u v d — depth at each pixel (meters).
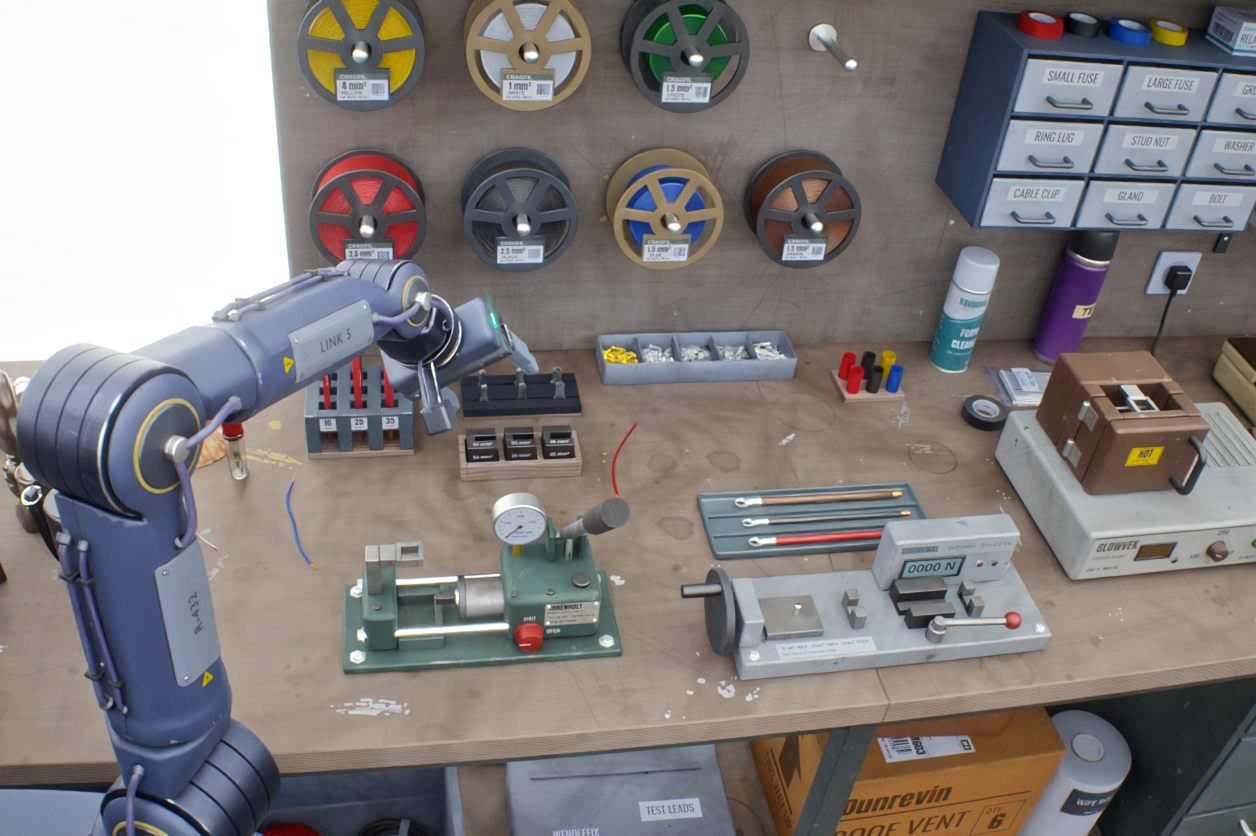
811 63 1.562
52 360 0.668
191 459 0.698
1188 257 1.878
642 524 1.508
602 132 1.577
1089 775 1.814
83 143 1.841
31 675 1.223
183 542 0.709
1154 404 1.470
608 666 1.317
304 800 1.878
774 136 1.625
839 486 1.580
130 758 0.776
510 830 1.829
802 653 1.317
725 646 1.286
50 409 0.650
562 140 1.575
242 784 0.840
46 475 0.665
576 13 1.378
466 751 1.231
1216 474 1.542
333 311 0.856
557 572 1.309
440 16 1.437
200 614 0.750
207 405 0.721
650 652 1.339
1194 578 1.510
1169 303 1.913
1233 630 1.437
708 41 1.432
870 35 1.549
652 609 1.392
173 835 0.793
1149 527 1.443
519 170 1.500
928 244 1.787
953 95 1.628
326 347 0.841
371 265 0.941
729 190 1.668
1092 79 1.476
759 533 1.501
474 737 1.224
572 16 1.379
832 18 1.525
